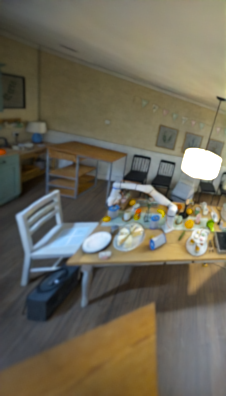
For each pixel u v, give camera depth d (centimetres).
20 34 184.8
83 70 264.0
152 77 172.7
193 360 133.0
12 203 215.8
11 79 214.8
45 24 88.7
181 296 174.7
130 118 308.4
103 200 275.4
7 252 162.6
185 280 192.1
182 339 142.8
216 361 136.6
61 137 287.4
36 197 237.4
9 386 57.7
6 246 167.2
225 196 437.0
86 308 142.1
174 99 318.7
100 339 74.9
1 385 57.4
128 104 299.2
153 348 77.5
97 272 171.0
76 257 122.0
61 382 61.6
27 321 124.8
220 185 402.5
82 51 151.3
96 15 51.0
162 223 183.5
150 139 332.6
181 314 159.7
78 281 158.6
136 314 87.2
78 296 148.0
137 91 296.0
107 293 156.8
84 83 270.2
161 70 111.3
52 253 141.2
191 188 273.2
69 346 70.2
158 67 103.9
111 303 150.7
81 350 70.2
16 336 116.6
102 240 139.0
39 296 122.2
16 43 211.1
